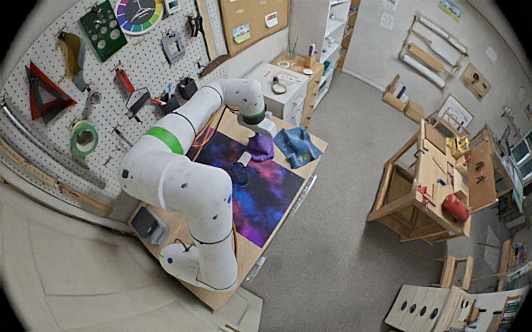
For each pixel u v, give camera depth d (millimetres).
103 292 314
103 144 505
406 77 1992
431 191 893
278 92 1045
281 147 990
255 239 790
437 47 1142
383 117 2249
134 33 363
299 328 1234
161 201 295
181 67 664
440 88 1641
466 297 483
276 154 974
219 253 387
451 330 389
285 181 906
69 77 244
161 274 742
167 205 313
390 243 1524
